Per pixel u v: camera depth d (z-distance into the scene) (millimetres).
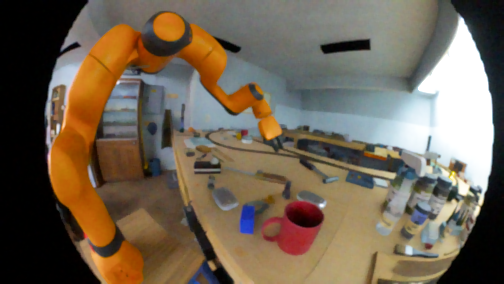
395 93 1716
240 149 899
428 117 1169
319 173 581
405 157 188
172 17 121
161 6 458
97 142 747
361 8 474
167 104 1932
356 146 1778
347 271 113
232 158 708
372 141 2155
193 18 772
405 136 1598
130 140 1263
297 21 867
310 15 750
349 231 222
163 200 1246
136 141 1349
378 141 2055
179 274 134
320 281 106
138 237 170
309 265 146
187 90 1989
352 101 2470
